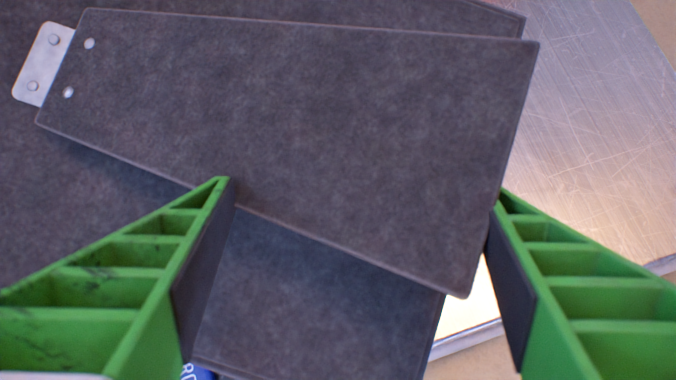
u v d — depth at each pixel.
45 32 0.190
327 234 0.141
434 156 0.138
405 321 0.186
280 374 0.180
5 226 0.180
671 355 0.091
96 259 0.113
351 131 0.146
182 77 0.166
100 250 0.114
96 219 0.182
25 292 0.100
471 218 0.132
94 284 0.104
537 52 0.139
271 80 0.157
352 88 0.150
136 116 0.167
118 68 0.174
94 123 0.171
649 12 0.395
